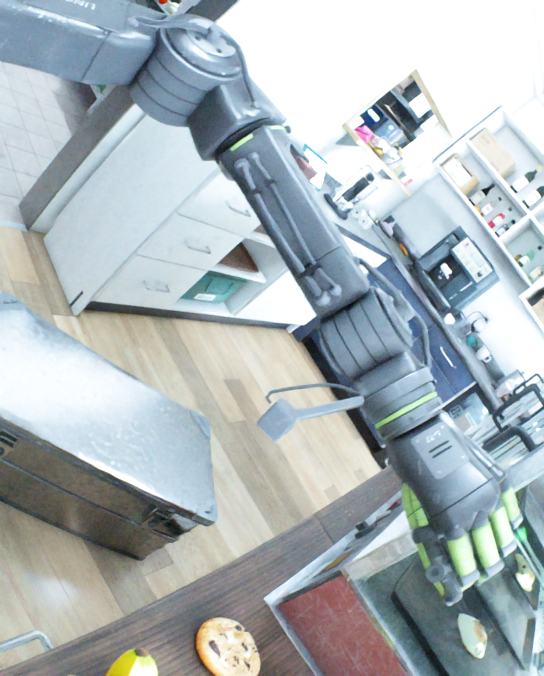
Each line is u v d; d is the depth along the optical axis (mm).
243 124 450
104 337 2264
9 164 2416
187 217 2027
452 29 2588
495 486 403
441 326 3502
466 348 3659
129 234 2059
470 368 3403
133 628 474
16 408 1212
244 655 538
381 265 3724
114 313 2429
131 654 350
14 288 1970
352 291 452
